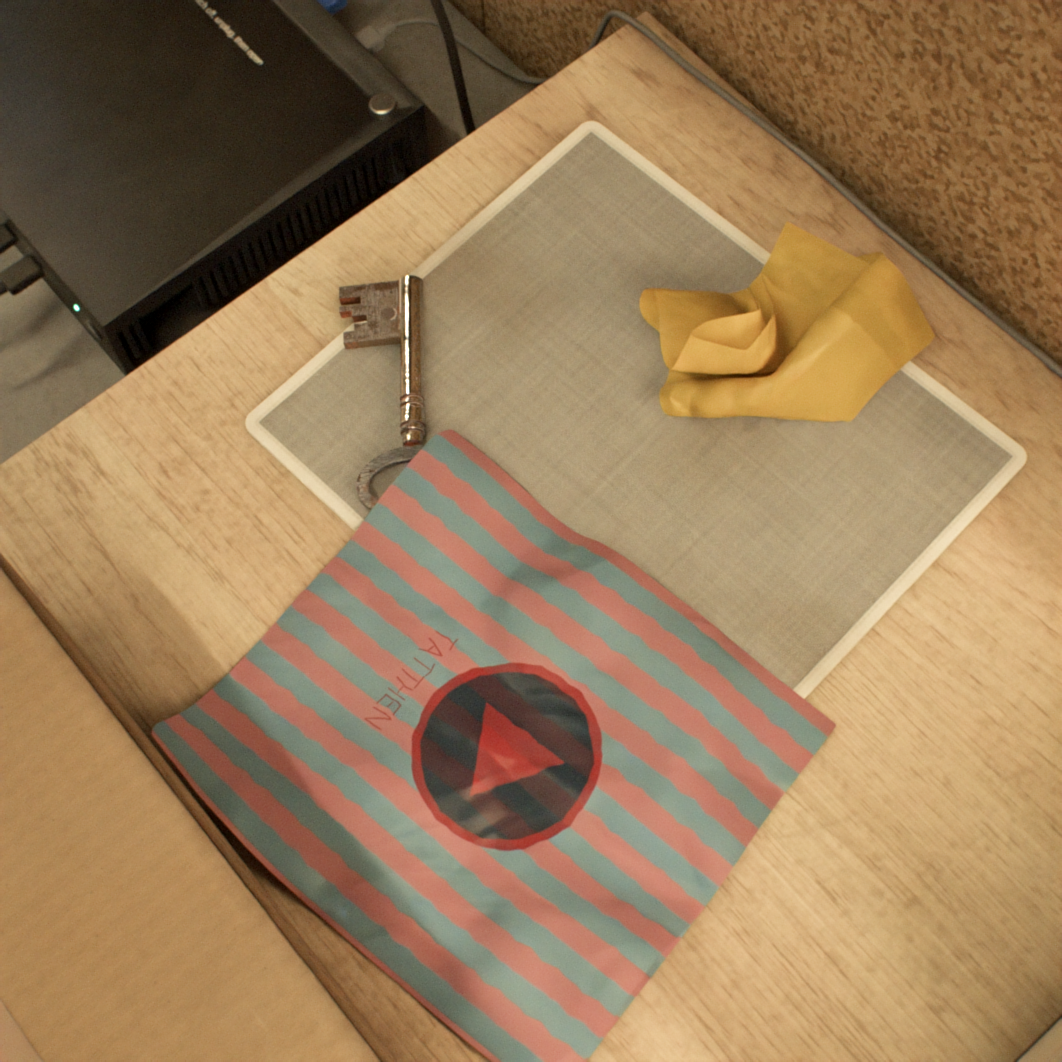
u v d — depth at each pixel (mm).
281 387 789
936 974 674
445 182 839
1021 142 705
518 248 817
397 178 1009
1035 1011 667
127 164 949
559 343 794
